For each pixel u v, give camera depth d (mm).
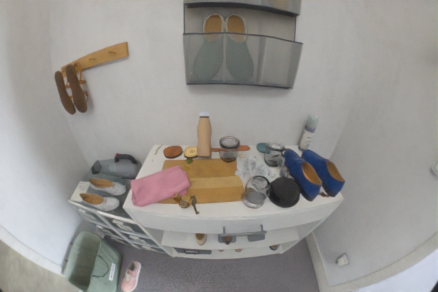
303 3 332
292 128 649
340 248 493
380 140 378
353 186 532
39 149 391
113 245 775
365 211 410
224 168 551
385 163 342
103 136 673
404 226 158
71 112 510
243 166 555
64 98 451
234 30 405
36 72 303
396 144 285
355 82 489
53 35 304
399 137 269
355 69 452
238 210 404
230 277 683
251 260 782
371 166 426
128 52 449
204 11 378
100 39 398
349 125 590
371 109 424
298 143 699
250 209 405
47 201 397
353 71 460
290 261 730
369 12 238
